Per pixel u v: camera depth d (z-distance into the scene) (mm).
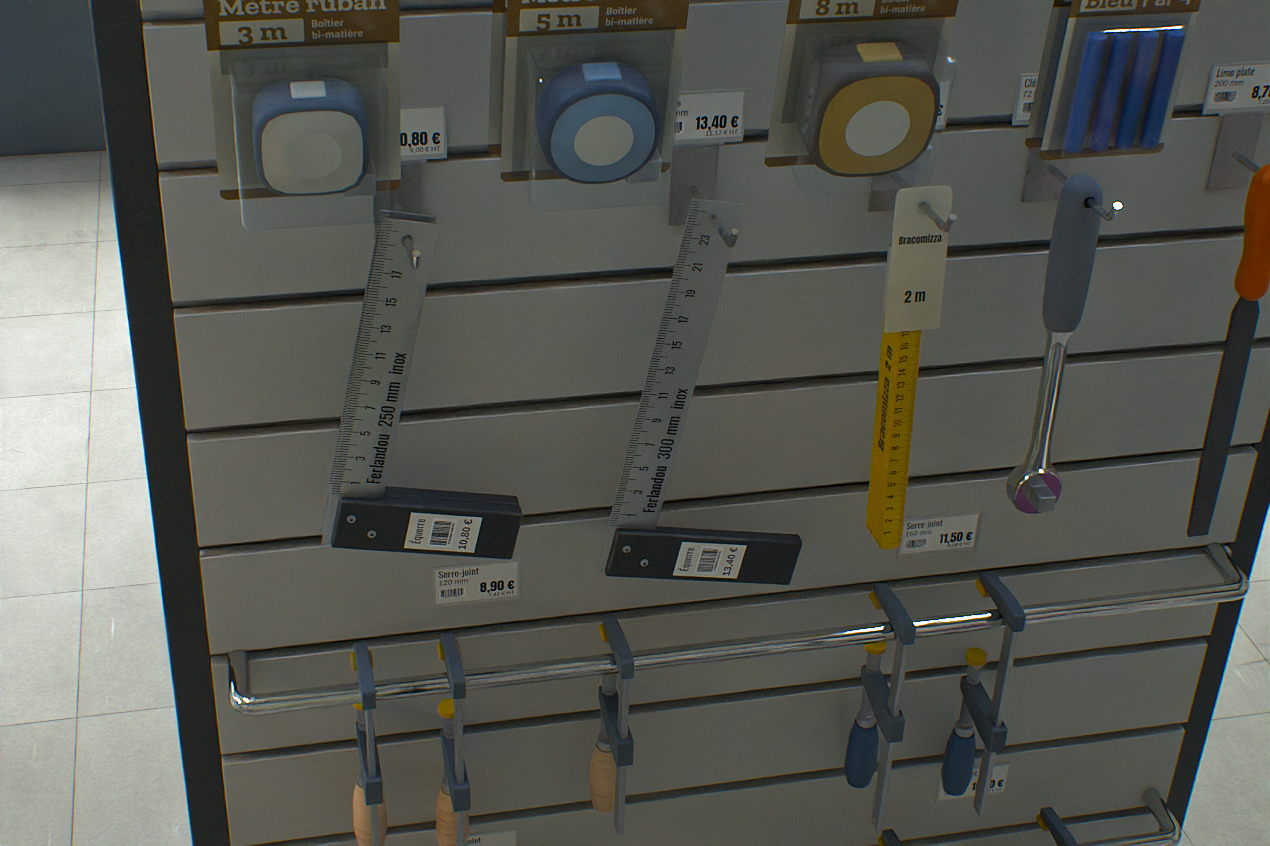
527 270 1269
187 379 1256
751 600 1480
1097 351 1431
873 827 1645
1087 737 1655
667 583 1444
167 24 1128
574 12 1047
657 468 1310
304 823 1493
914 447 1426
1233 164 1349
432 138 1200
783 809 1608
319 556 1357
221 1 996
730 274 1308
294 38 1021
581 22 1052
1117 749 1662
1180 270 1392
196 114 1158
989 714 1504
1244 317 1348
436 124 1195
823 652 1519
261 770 1454
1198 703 1665
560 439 1349
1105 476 1485
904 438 1324
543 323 1294
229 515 1321
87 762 2615
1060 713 1620
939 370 1403
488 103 1197
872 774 1560
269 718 1428
